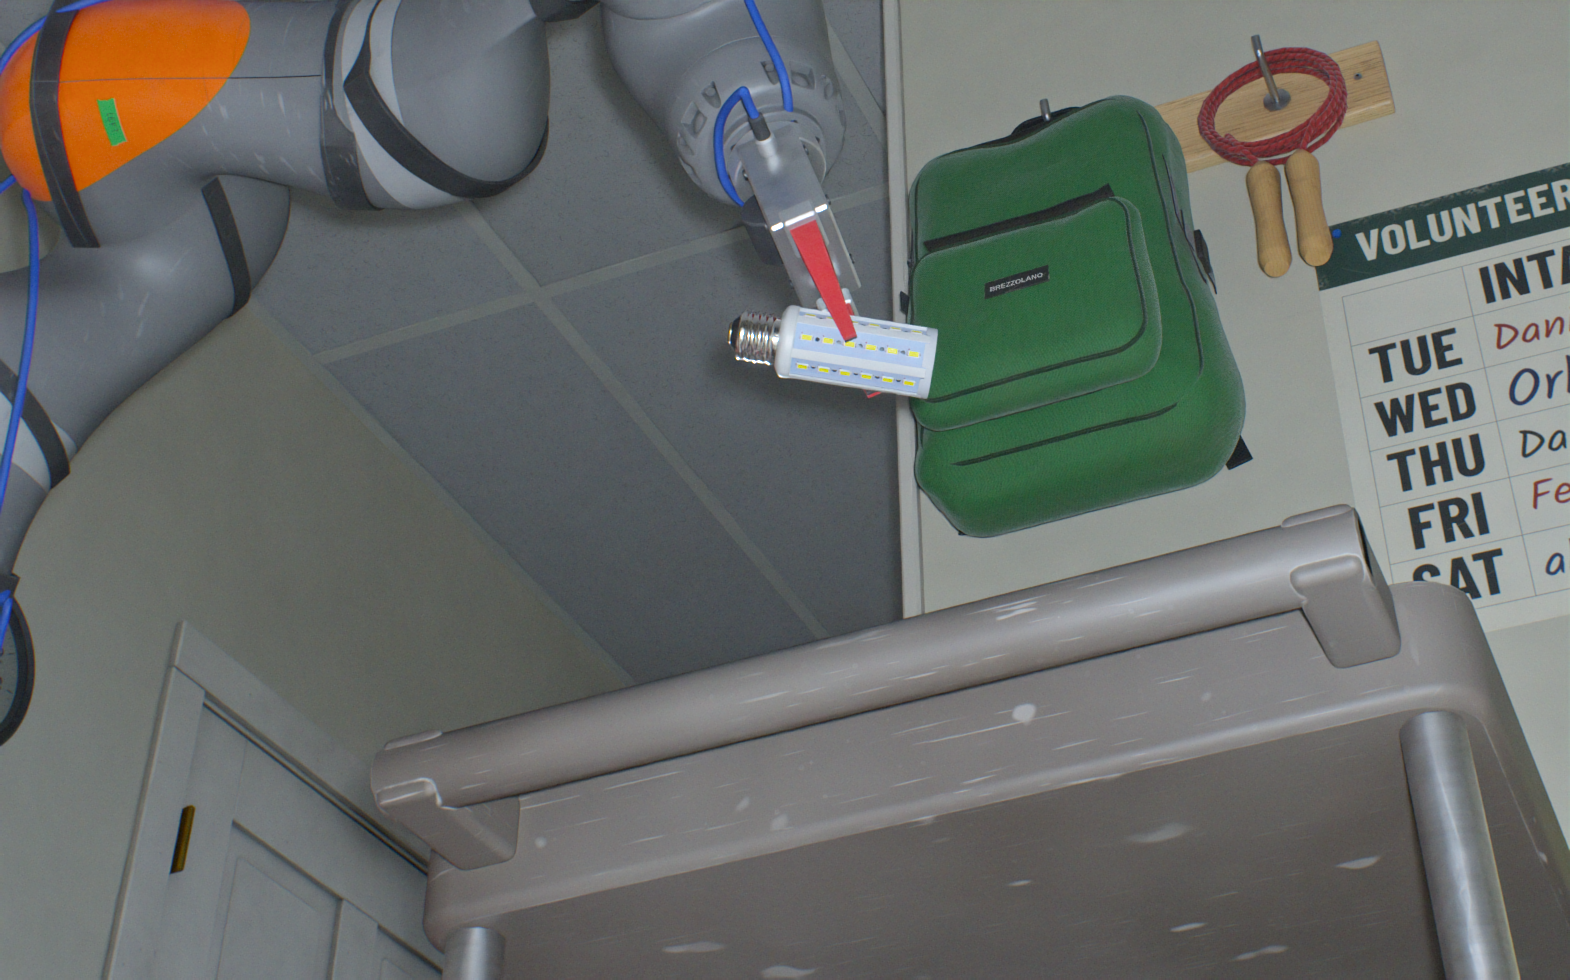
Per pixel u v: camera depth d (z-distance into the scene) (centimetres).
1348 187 197.2
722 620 411.0
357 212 323.8
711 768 91.4
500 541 388.5
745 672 85.0
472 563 382.0
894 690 83.4
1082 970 98.6
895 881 91.2
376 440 362.9
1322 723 83.2
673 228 329.8
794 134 122.5
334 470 348.5
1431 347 183.7
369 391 355.3
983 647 82.3
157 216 140.5
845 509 386.1
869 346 113.5
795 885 91.0
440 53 132.6
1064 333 169.8
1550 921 97.2
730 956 95.8
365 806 328.9
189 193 140.6
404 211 324.1
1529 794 89.1
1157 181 188.4
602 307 342.5
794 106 125.6
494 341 347.3
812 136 125.7
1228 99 206.2
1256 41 200.2
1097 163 190.0
